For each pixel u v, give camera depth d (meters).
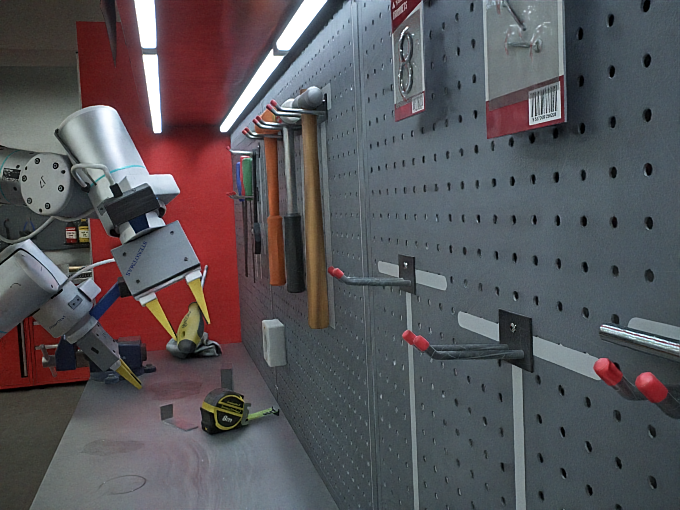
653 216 0.312
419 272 0.608
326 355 1.003
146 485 1.108
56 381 5.490
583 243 0.366
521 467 0.447
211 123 2.133
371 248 0.749
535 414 0.426
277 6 0.912
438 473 0.594
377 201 0.717
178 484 1.106
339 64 0.832
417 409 0.636
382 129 0.686
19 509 3.245
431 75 0.555
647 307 0.320
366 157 0.745
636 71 0.317
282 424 1.385
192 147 2.177
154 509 1.017
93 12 3.777
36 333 5.432
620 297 0.339
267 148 1.213
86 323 1.314
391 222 0.676
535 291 0.417
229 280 2.231
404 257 0.639
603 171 0.346
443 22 0.527
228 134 2.204
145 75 1.334
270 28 1.024
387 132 0.671
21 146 5.914
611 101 0.336
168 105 1.728
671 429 0.309
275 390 1.544
